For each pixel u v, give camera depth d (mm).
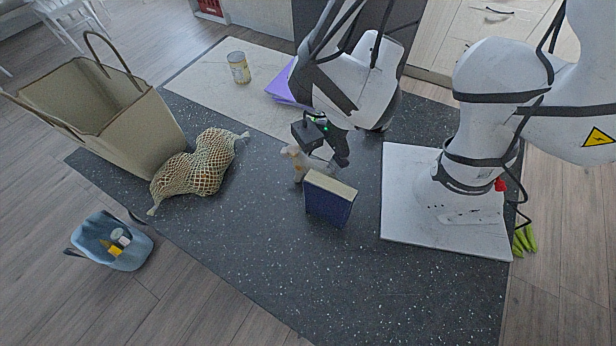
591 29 250
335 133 522
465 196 527
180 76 980
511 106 343
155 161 679
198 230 629
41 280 1433
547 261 1377
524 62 328
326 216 599
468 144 434
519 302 1274
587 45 260
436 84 2232
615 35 239
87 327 1292
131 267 1363
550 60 319
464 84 389
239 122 831
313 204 579
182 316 1306
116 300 1360
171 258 1477
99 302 1357
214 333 1259
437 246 566
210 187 651
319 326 505
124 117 547
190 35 2882
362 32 1428
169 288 1385
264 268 572
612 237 1431
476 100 380
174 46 2766
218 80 955
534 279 1330
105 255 1464
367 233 607
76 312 1333
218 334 1256
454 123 790
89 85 732
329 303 527
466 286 533
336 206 519
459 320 499
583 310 1239
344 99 349
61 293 1390
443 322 499
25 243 1562
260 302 533
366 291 537
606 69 255
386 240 595
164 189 643
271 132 796
